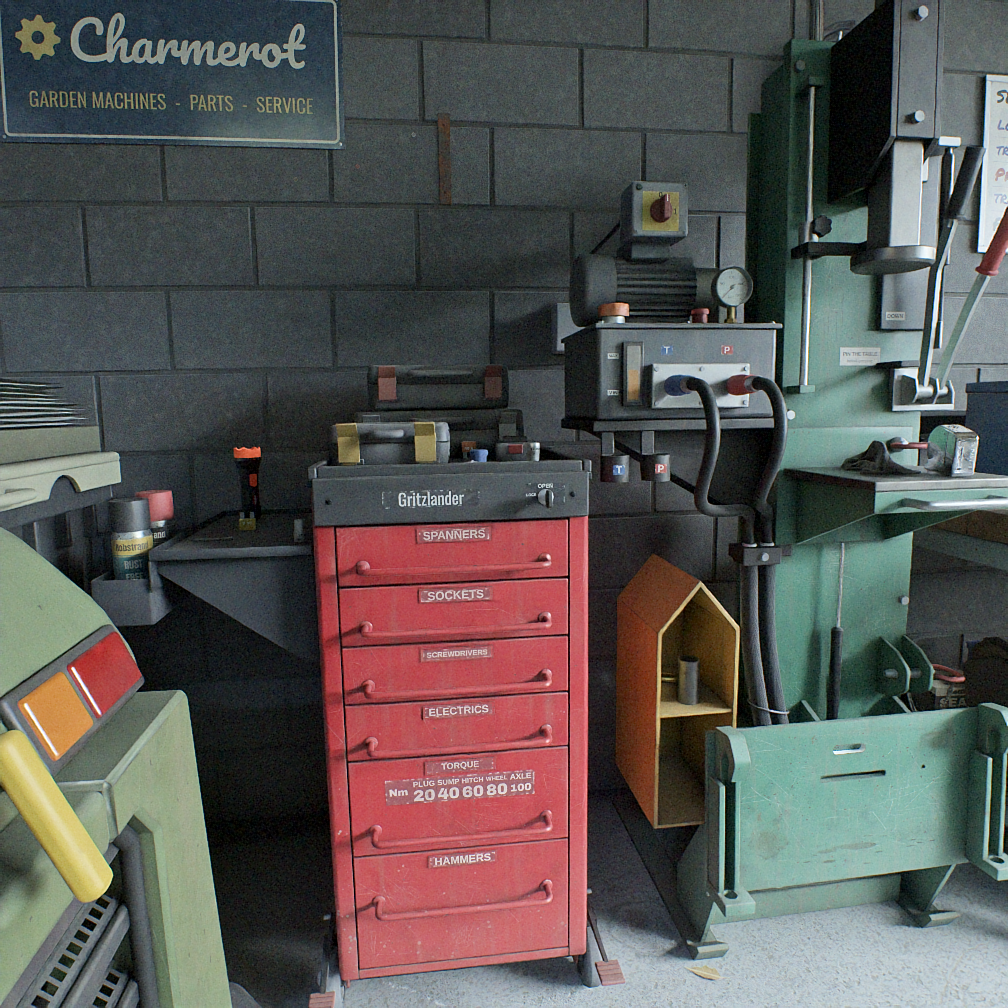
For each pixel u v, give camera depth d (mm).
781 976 1290
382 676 1092
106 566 1707
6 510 950
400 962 1163
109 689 376
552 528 1095
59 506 1097
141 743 403
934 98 1076
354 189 1660
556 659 1125
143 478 1686
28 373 1626
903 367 1256
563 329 1698
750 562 1266
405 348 1725
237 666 1778
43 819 262
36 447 1075
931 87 1073
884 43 1075
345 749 1101
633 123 1721
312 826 1804
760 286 1407
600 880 1578
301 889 1561
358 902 1139
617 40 1690
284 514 1475
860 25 1129
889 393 1310
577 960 1266
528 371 1771
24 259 1588
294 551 1069
